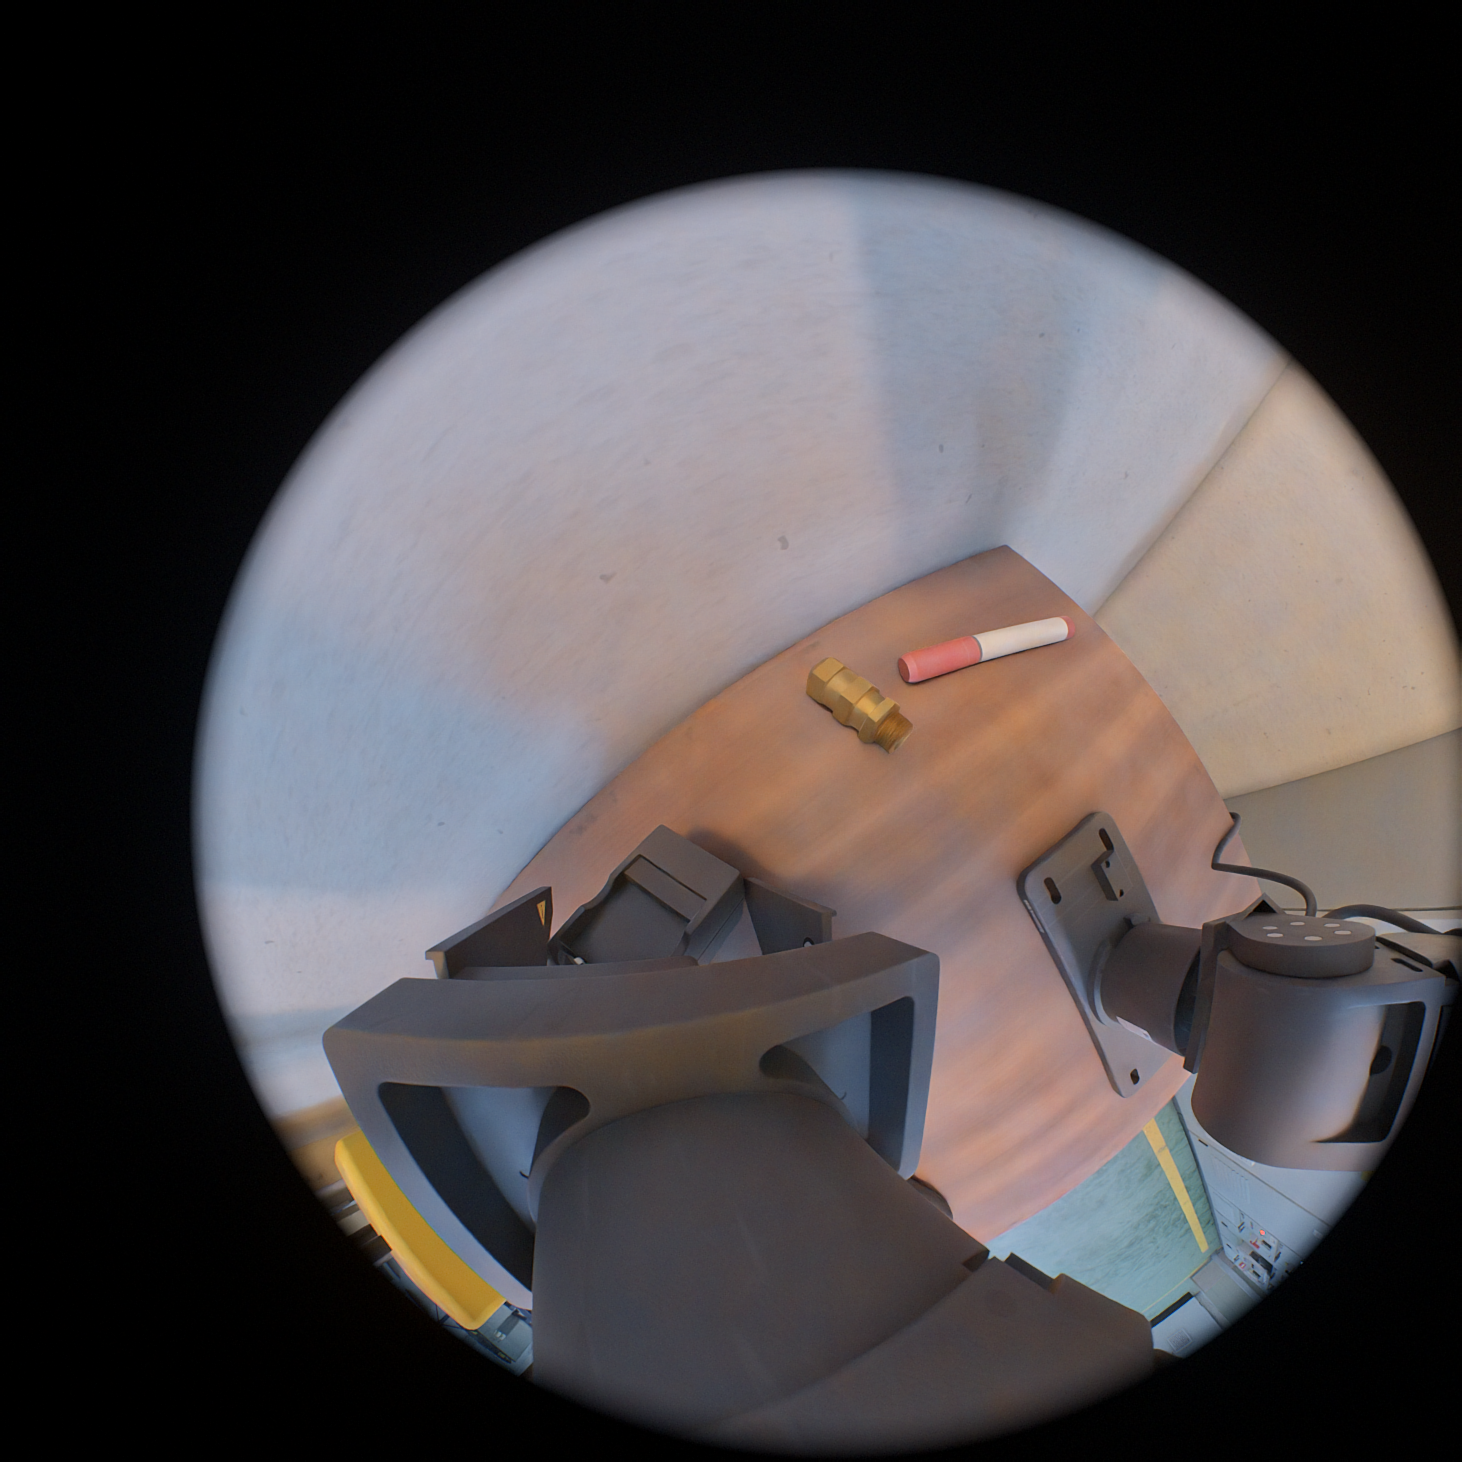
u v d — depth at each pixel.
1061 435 0.106
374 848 0.065
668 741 0.177
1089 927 0.136
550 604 0.078
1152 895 0.145
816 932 0.084
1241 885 0.138
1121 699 0.169
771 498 0.097
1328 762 0.251
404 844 0.081
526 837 0.159
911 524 0.148
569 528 0.061
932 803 0.163
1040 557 0.261
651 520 0.078
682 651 0.144
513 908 0.062
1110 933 0.134
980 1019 0.141
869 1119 0.062
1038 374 0.061
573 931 0.092
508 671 0.083
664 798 0.171
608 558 0.080
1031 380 0.065
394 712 0.051
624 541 0.079
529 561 0.060
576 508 0.057
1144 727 0.165
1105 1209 0.591
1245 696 0.428
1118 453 0.130
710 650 0.156
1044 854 0.152
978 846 0.158
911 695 0.174
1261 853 0.379
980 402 0.078
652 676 0.144
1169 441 0.114
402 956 0.110
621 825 0.169
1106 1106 0.120
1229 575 0.309
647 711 0.161
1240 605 0.325
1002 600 0.186
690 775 0.172
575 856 0.167
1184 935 0.092
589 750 0.151
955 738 0.169
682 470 0.068
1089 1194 0.639
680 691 0.167
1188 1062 0.064
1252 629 0.327
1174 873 0.146
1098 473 0.153
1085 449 0.121
